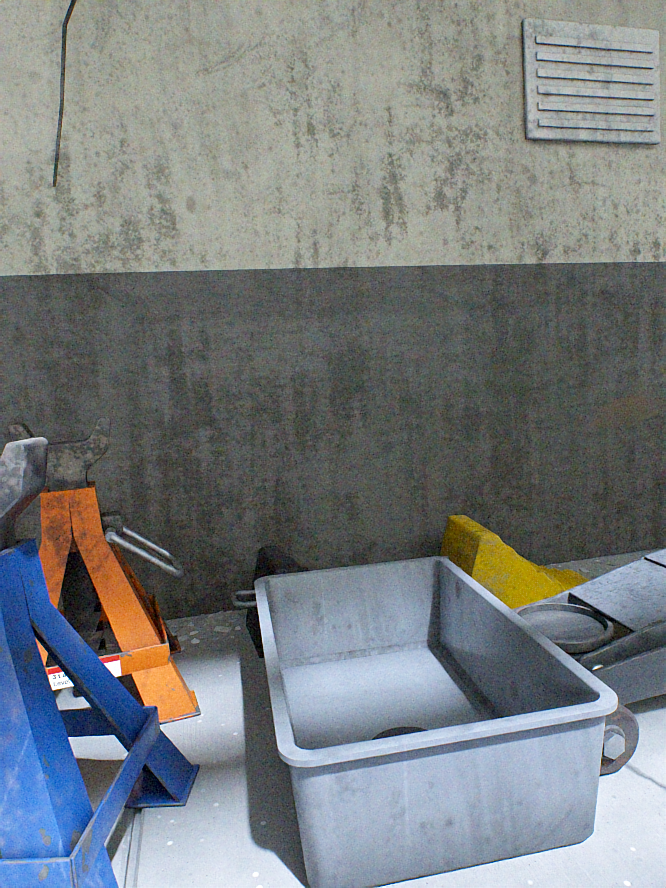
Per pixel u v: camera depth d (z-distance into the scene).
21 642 0.356
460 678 0.591
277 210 0.779
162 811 0.437
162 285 0.756
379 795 0.347
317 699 0.569
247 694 0.595
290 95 0.769
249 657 0.675
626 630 0.682
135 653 0.557
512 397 0.881
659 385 0.937
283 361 0.800
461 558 0.763
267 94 0.762
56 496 0.568
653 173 0.899
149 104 0.732
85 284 0.735
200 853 0.395
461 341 0.854
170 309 0.761
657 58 0.869
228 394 0.787
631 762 0.458
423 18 0.798
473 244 0.844
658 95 0.875
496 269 0.856
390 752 0.337
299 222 0.787
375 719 0.530
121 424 0.761
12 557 0.364
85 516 0.577
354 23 0.778
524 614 0.592
